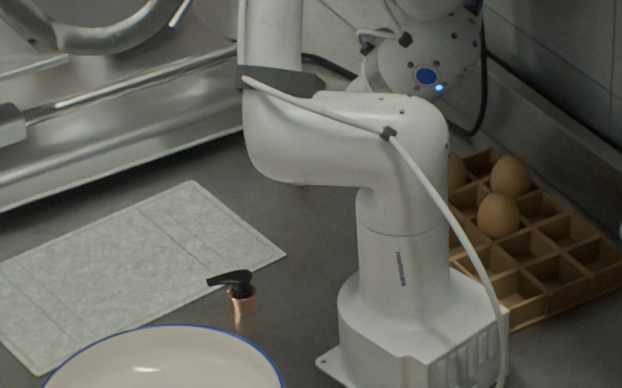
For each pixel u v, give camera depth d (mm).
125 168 1834
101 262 1731
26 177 1776
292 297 1666
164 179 1852
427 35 1621
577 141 1720
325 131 1406
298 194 1812
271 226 1767
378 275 1475
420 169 1406
